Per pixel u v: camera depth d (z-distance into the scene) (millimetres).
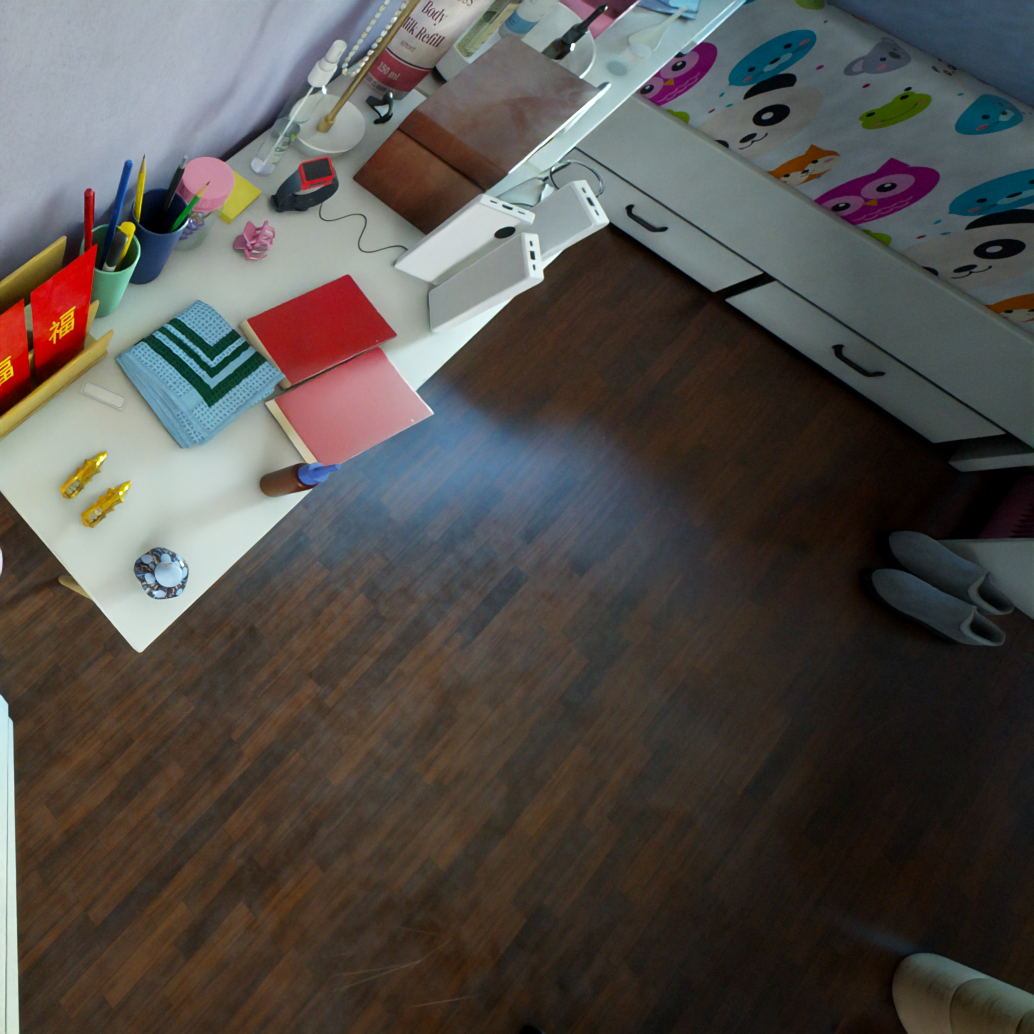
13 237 451
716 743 1084
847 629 1143
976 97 968
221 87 495
